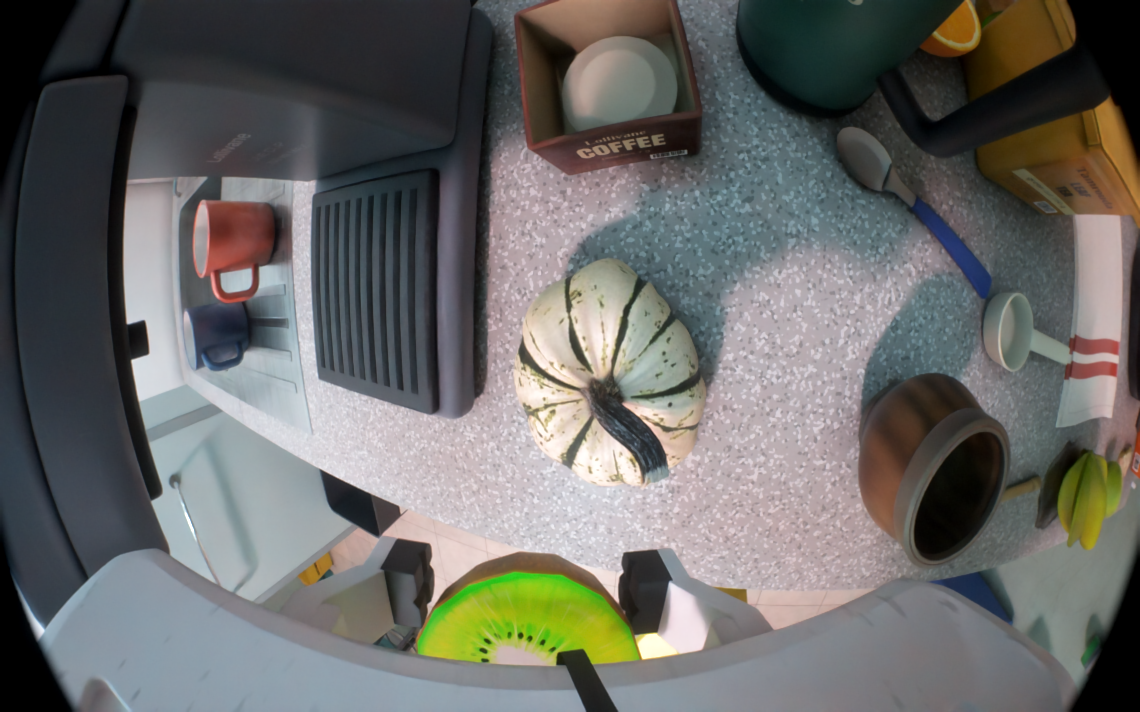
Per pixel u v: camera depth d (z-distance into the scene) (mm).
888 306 167
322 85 102
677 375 160
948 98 115
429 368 227
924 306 157
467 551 1578
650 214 206
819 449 198
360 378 251
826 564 208
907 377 169
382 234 218
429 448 298
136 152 66
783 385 200
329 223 235
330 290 246
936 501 135
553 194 222
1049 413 110
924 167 139
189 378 585
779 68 135
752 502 219
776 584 224
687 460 229
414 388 233
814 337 188
